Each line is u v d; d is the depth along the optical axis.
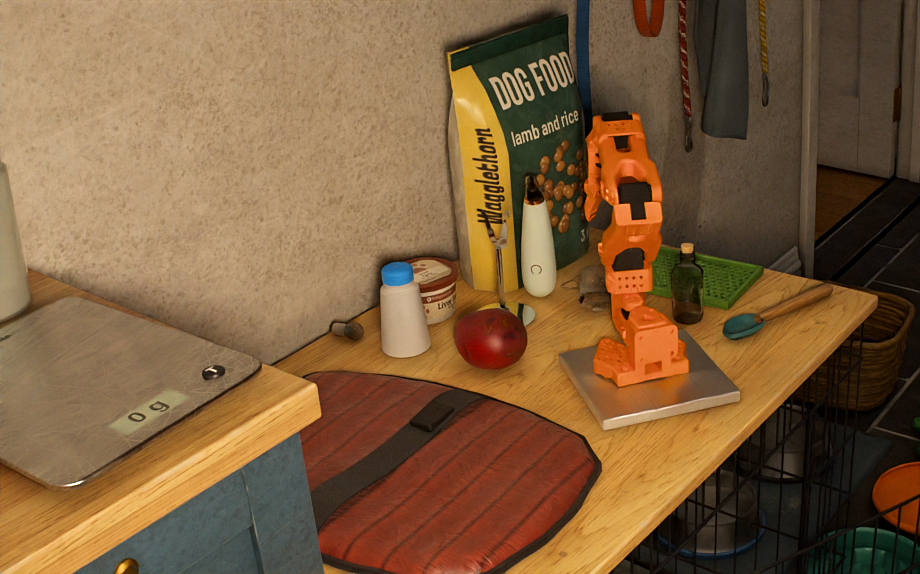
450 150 1.615
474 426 1.312
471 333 1.432
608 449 1.287
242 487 0.912
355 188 1.600
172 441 0.868
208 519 0.892
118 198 1.311
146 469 0.836
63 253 1.270
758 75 2.430
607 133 1.369
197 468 0.851
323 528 1.167
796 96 2.593
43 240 1.247
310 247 1.559
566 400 1.383
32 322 1.023
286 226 1.518
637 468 1.251
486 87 1.552
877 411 2.415
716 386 1.355
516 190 1.596
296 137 1.498
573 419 1.346
